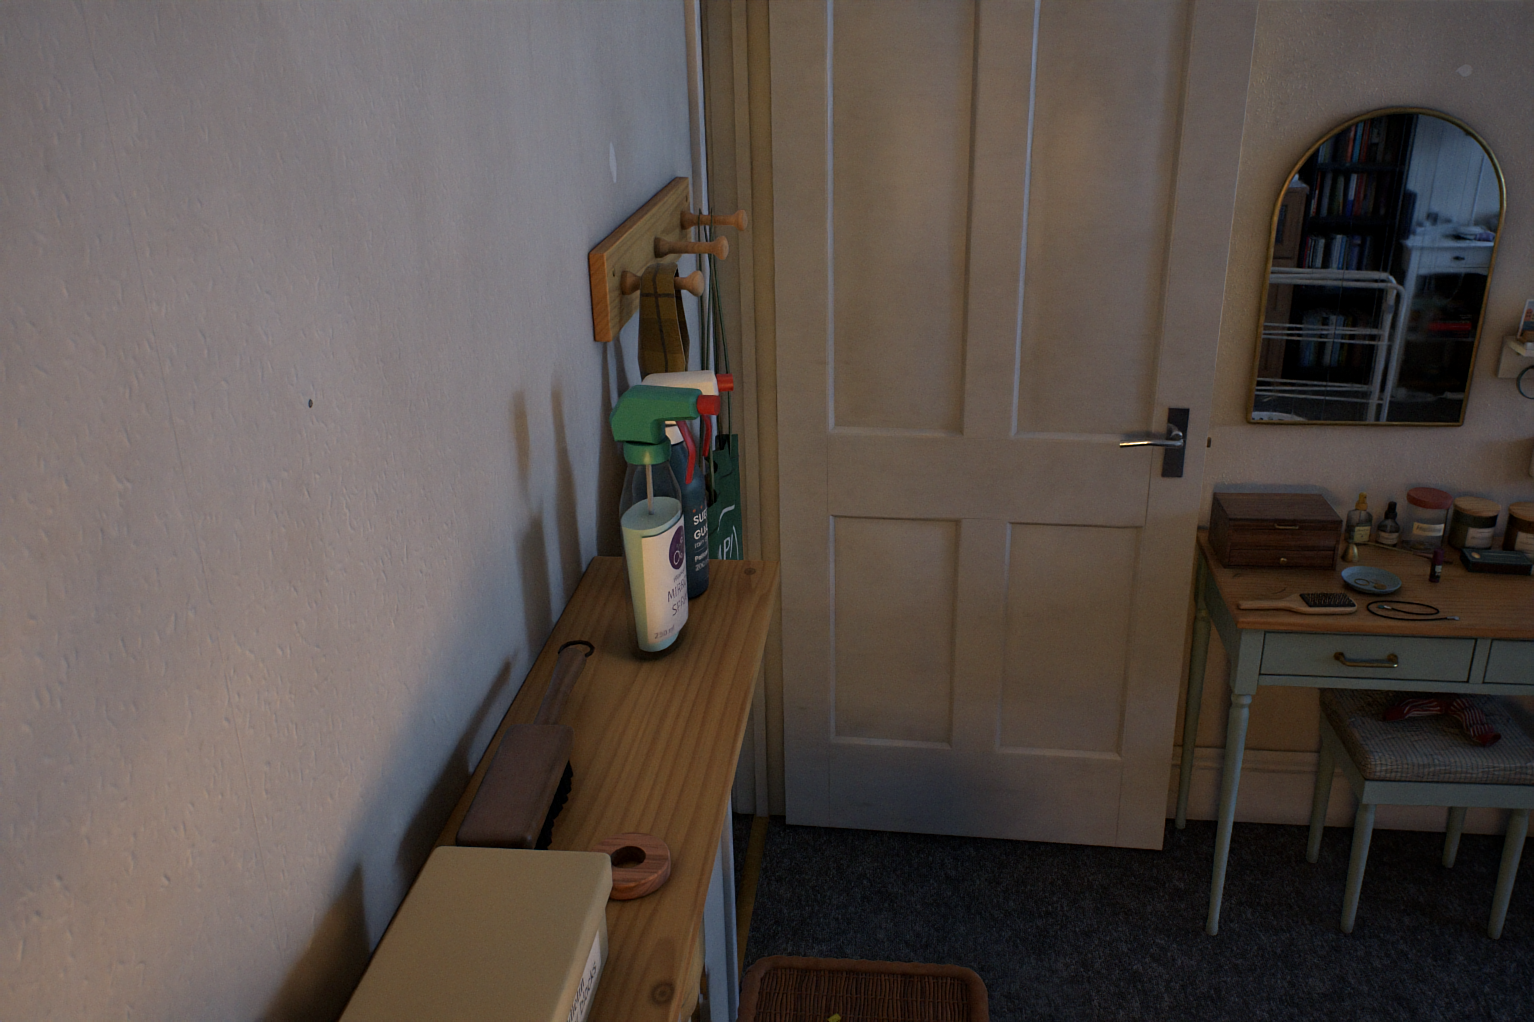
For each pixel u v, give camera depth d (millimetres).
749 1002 1815
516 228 922
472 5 824
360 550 672
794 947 2709
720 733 892
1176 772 3052
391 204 703
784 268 2571
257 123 561
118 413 468
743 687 949
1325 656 2462
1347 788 3028
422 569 758
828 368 2640
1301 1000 2565
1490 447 2716
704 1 2444
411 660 745
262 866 579
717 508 1569
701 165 1627
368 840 692
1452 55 2440
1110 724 2882
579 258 1095
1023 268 2522
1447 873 2914
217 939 544
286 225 587
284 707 595
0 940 416
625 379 1279
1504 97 2460
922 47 2388
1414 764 2557
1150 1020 2518
